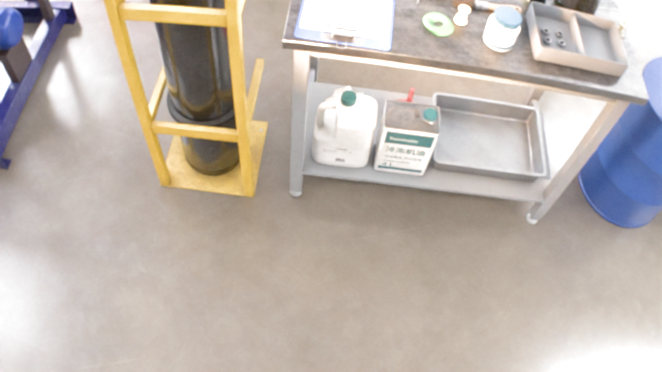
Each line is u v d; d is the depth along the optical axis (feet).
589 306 6.073
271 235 6.283
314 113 6.492
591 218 6.673
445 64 4.354
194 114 5.530
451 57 4.352
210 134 5.534
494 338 5.836
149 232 6.188
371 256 6.238
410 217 6.515
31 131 6.754
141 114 5.317
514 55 4.429
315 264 6.146
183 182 6.521
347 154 5.933
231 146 6.208
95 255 5.992
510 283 6.173
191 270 6.004
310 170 6.105
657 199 6.006
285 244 6.241
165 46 4.790
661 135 5.298
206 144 5.977
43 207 6.230
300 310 5.872
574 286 6.193
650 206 6.137
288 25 4.401
